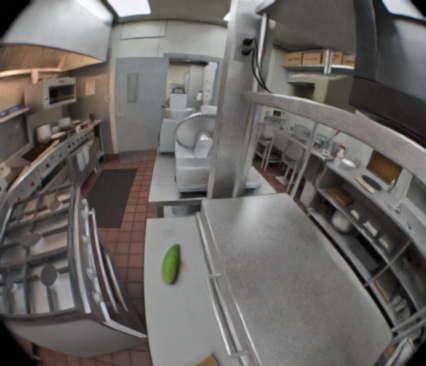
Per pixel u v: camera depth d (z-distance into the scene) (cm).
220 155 62.3
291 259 42.0
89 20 74.4
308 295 31.1
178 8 145.5
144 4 115.3
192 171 94.0
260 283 35.0
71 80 142.5
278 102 32.7
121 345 48.3
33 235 32.8
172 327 30.3
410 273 58.0
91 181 221.4
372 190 114.4
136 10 127.4
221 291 40.7
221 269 40.1
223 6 140.8
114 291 59.5
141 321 80.8
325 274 36.5
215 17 180.8
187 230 63.8
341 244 149.5
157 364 19.0
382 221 134.6
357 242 130.0
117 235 148.2
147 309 33.3
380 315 17.9
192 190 83.1
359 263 121.6
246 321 26.0
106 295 44.5
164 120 112.5
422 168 7.1
